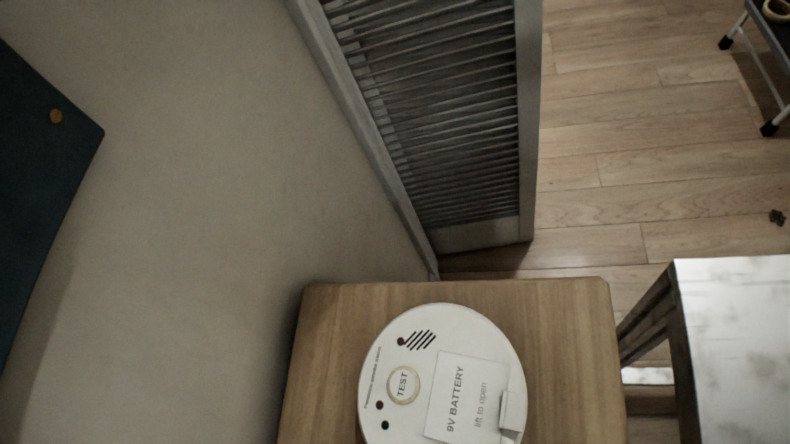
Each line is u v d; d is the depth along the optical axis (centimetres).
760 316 28.3
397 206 80.1
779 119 97.3
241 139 34.4
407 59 71.1
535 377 28.6
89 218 20.3
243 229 34.0
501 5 56.6
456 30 63.2
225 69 32.6
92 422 19.1
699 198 103.2
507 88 70.6
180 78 27.6
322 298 38.3
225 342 30.6
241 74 34.8
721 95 115.0
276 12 41.0
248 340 33.5
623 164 116.5
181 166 27.4
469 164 84.3
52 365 17.4
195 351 27.4
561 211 116.6
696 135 112.1
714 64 121.1
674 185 107.7
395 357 29.1
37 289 17.1
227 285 31.5
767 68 112.8
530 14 53.1
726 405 26.5
